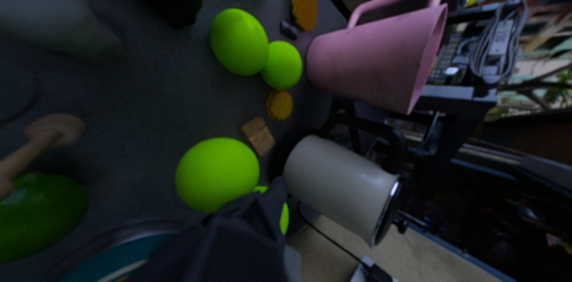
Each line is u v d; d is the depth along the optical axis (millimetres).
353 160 248
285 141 295
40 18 54
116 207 156
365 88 232
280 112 262
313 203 259
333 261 345
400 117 1188
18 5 50
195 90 175
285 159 289
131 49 132
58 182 108
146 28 135
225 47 143
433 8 169
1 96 99
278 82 202
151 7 131
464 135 457
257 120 232
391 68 190
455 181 3174
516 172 2471
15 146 108
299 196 279
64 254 140
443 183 3306
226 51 146
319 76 279
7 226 88
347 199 217
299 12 226
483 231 2814
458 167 3126
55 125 103
